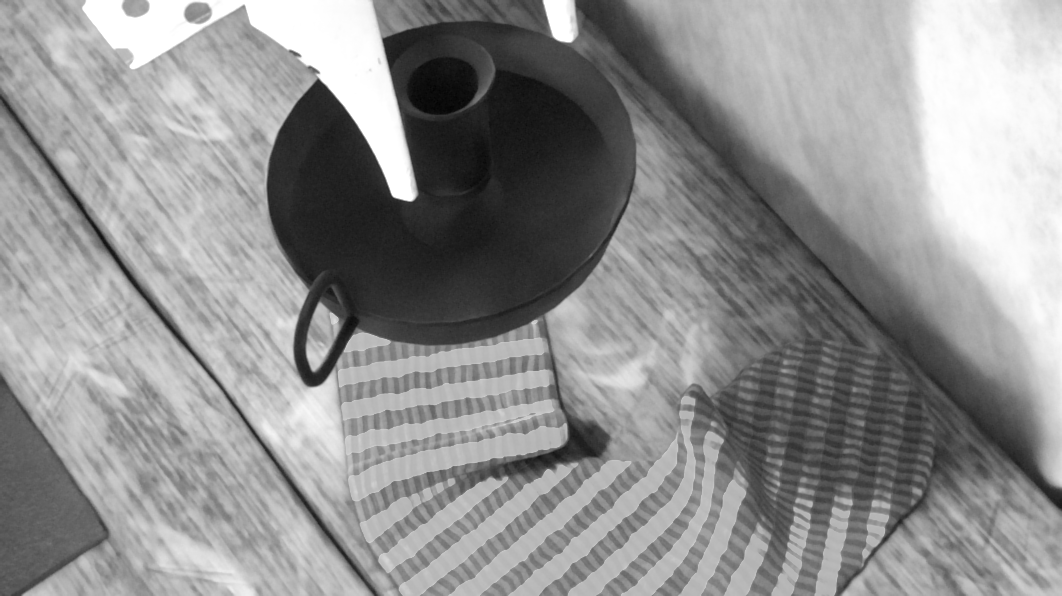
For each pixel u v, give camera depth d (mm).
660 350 1312
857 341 1312
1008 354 1287
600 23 1485
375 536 1245
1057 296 1242
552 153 1034
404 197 998
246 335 1324
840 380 1293
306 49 952
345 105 982
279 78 1424
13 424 1291
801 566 1229
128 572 1245
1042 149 1215
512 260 1002
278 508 1264
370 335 1316
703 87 1423
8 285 1347
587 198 1018
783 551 1228
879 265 1348
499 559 1239
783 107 1369
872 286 1359
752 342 1313
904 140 1296
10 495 1267
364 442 1279
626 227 1358
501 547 1242
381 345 1312
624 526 1247
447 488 1253
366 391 1296
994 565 1234
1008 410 1301
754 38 1370
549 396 1291
